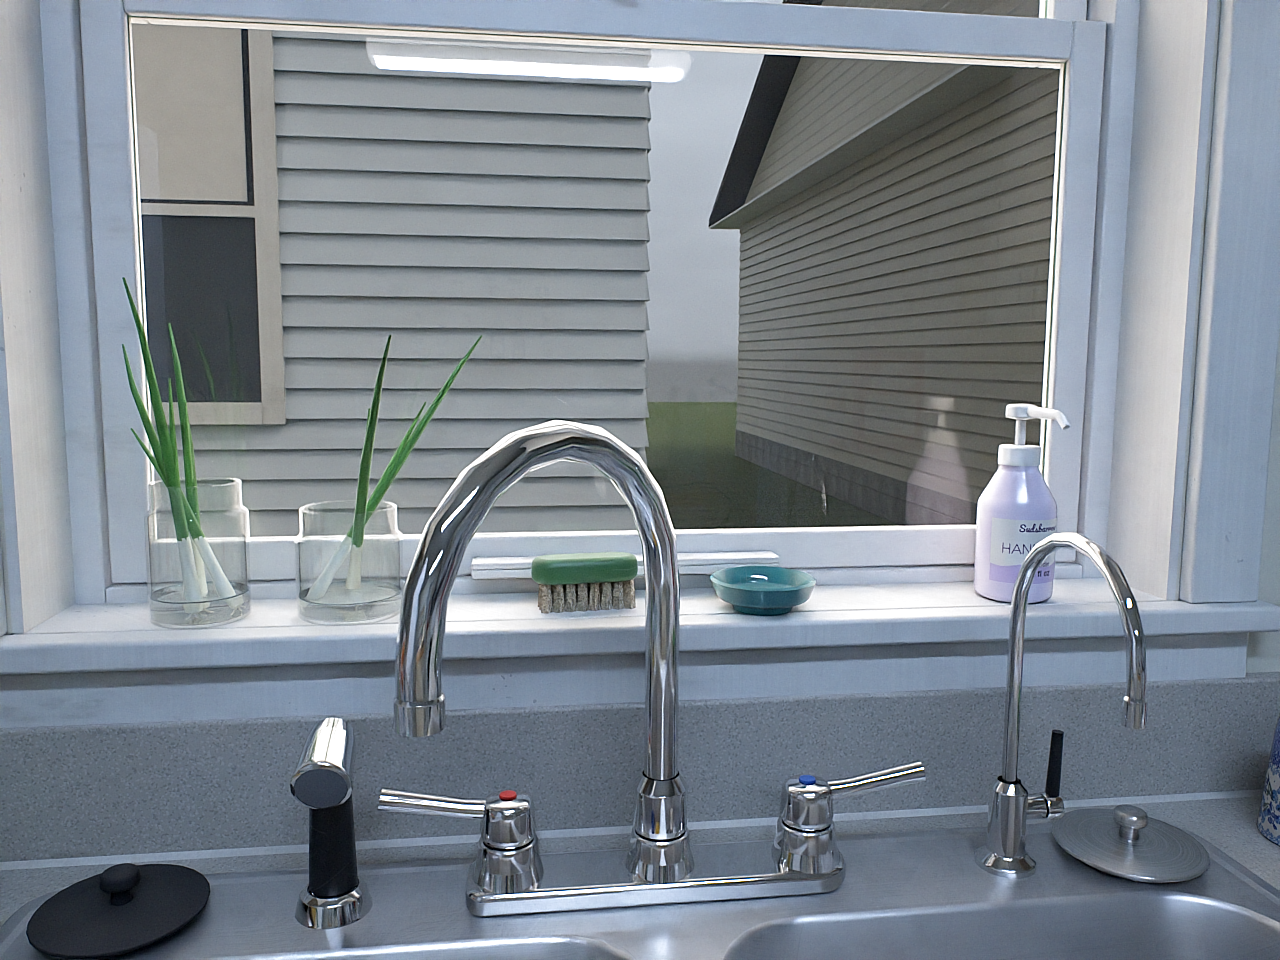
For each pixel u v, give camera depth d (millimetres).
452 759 729
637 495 604
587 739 741
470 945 602
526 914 633
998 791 687
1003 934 646
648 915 633
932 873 687
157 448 725
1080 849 698
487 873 634
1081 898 658
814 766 768
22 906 638
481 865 638
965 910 644
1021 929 648
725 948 598
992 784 696
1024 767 793
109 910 609
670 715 644
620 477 591
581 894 634
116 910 609
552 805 743
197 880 649
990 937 645
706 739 753
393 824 728
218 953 590
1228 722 813
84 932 588
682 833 653
